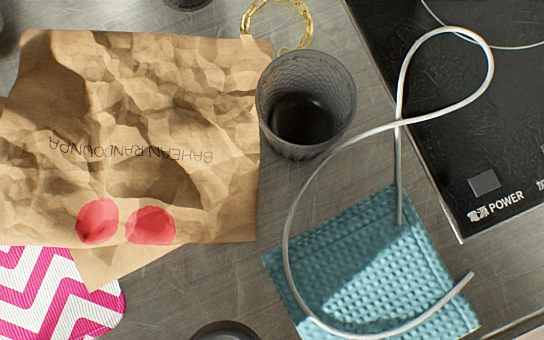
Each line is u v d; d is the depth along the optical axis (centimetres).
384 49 55.4
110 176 51.7
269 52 54.6
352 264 51.9
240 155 51.6
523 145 54.0
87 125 53.5
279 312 51.9
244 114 52.0
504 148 53.9
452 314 50.0
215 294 52.1
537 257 52.8
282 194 53.5
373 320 51.0
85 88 54.8
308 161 54.0
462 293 50.8
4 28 55.9
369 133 53.9
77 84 54.9
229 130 51.9
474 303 52.1
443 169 53.6
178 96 54.5
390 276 51.9
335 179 53.8
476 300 52.1
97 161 52.7
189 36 55.7
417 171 53.9
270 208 53.3
